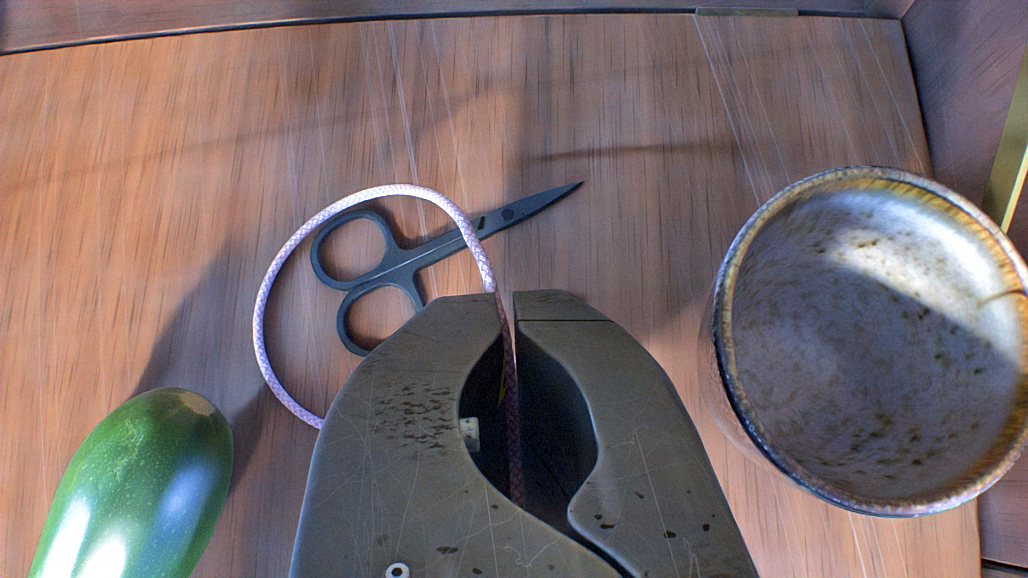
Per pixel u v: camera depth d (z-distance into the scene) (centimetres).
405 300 24.0
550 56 26.2
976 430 15.0
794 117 25.0
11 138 27.0
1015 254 14.4
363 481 9.6
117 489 17.5
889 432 18.2
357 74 26.5
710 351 14.9
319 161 25.6
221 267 24.7
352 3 27.5
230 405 23.3
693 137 25.0
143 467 17.7
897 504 13.2
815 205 16.4
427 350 12.9
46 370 24.1
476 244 17.9
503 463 15.5
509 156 25.2
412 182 25.1
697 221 24.1
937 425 16.5
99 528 17.3
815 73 25.4
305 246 24.7
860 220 17.2
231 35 27.5
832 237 18.2
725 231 23.9
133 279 24.8
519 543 8.6
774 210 15.1
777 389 21.7
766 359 21.9
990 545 20.5
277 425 23.1
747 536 21.2
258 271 24.6
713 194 24.3
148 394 19.2
